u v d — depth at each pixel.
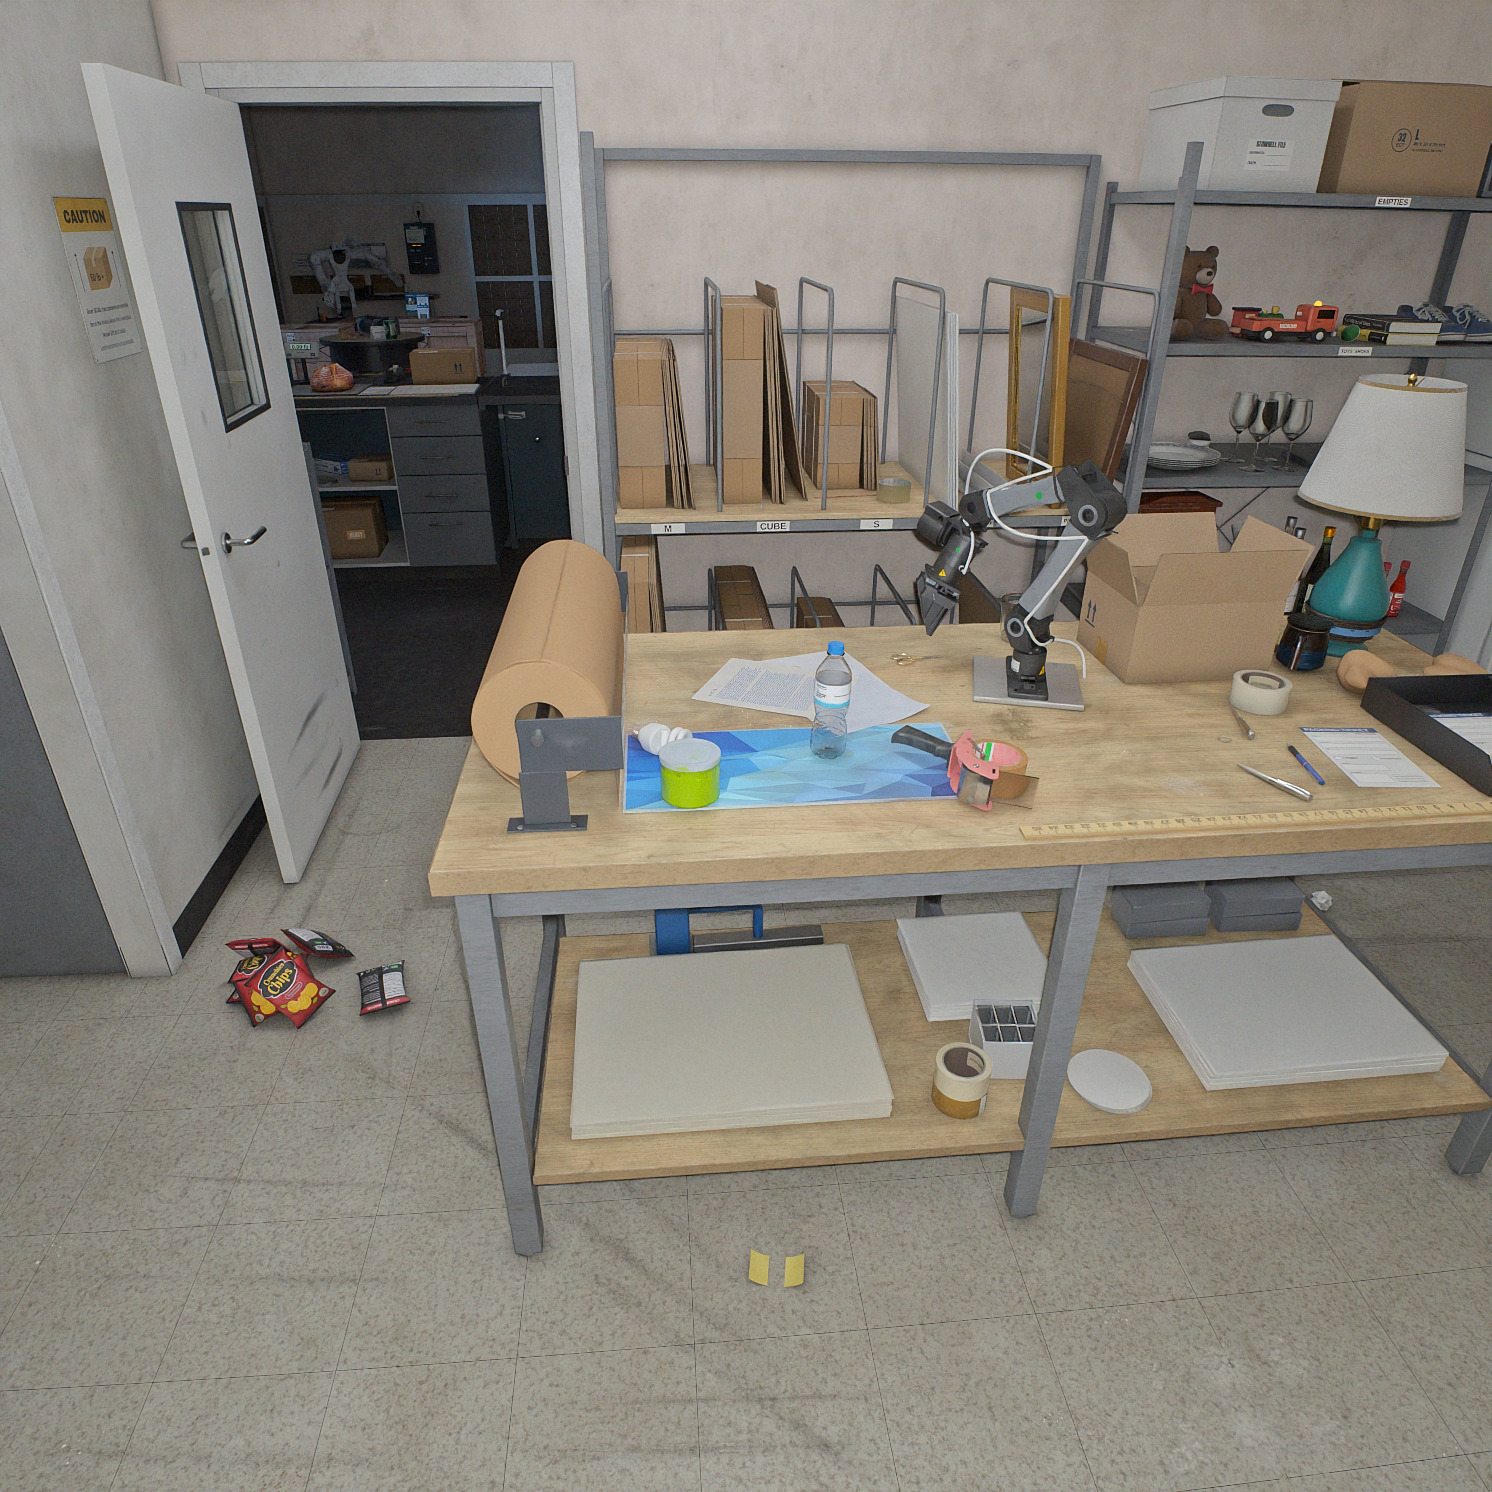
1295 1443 1.573
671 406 2.648
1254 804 1.587
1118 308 3.175
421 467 4.981
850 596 3.559
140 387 2.504
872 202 2.972
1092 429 2.885
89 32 2.292
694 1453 1.566
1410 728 1.769
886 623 3.620
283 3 2.617
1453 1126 2.134
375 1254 1.869
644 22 2.711
